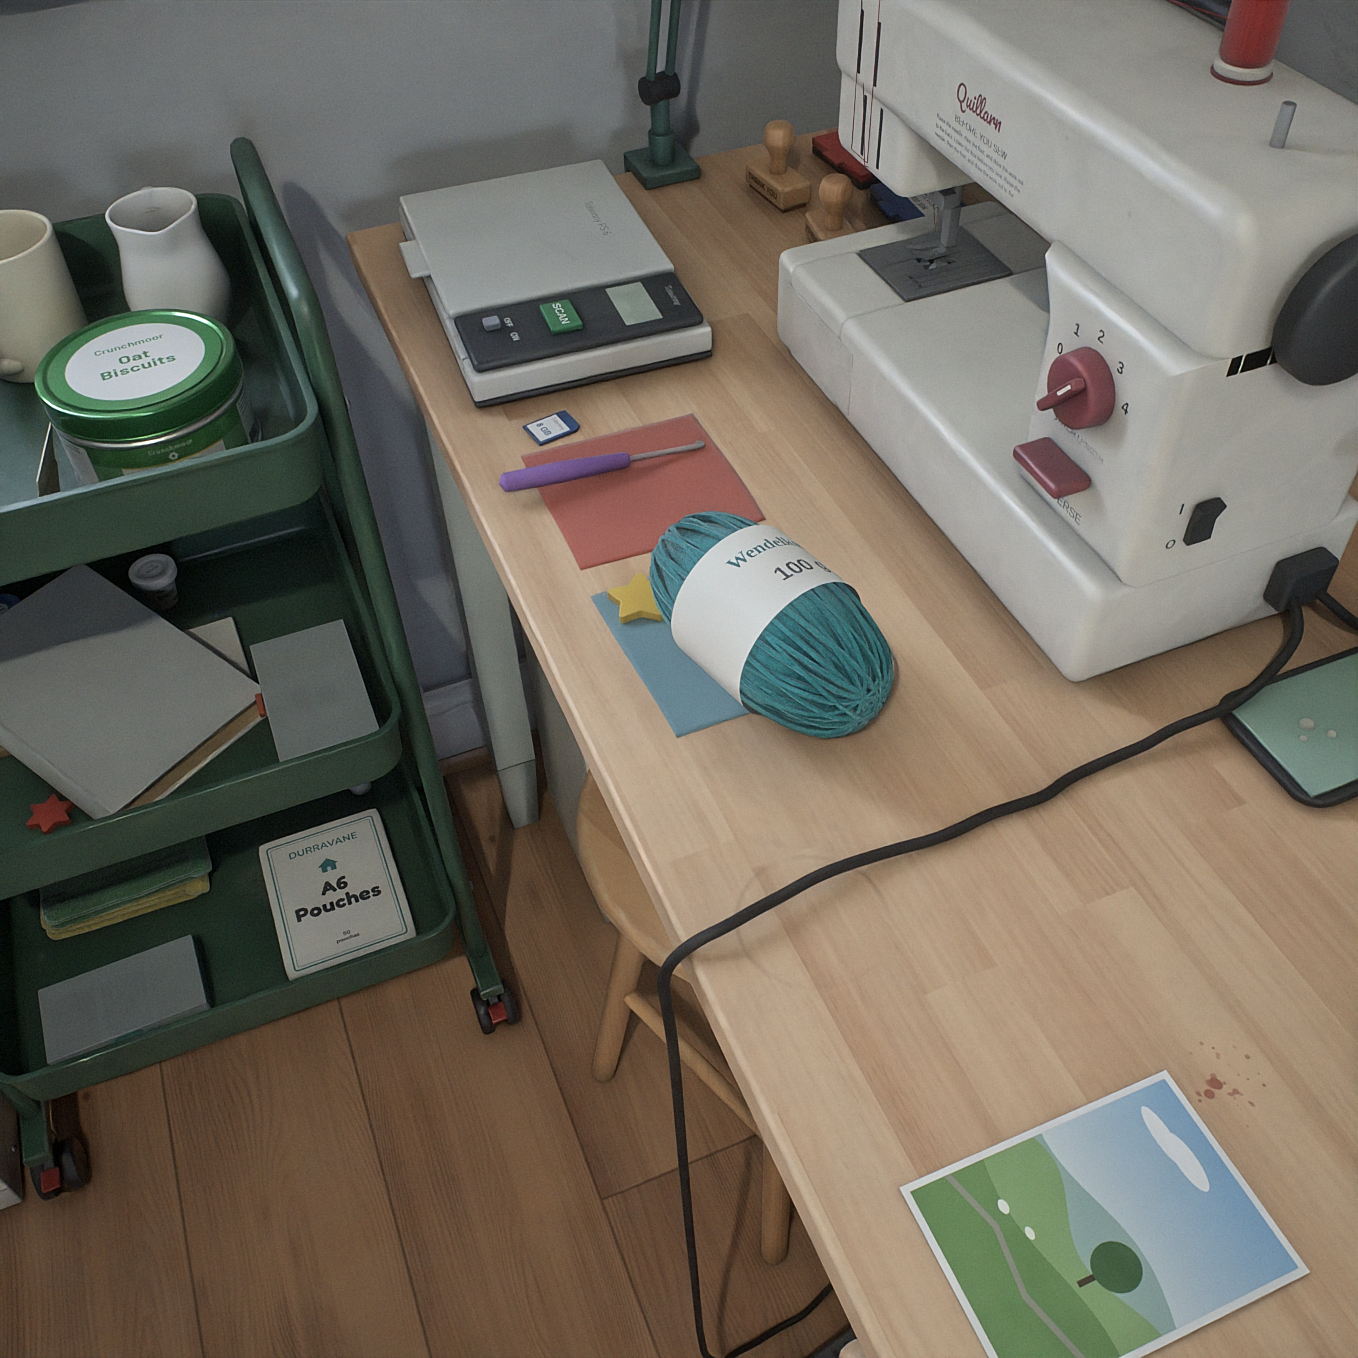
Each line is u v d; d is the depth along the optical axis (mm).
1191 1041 566
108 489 782
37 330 925
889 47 725
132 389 822
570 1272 1220
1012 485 706
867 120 784
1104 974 589
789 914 614
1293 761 655
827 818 651
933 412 754
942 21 675
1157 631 691
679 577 678
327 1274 1224
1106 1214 516
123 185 1050
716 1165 1285
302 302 806
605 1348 1175
